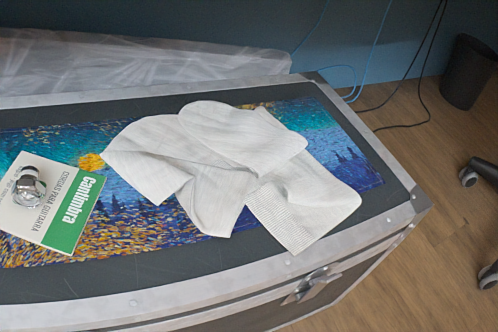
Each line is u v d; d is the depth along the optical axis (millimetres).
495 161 990
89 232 339
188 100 535
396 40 1207
